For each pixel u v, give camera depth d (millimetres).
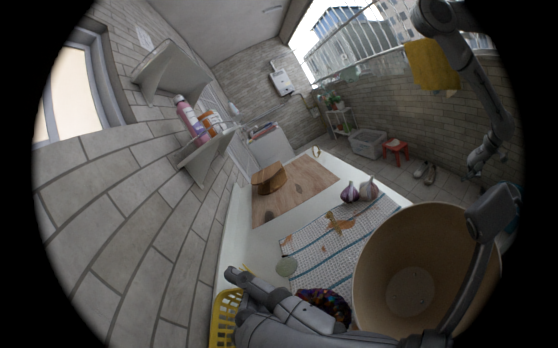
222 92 2490
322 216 348
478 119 300
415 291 94
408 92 912
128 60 218
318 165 580
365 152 1746
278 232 380
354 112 2024
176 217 274
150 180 244
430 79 403
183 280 184
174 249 215
